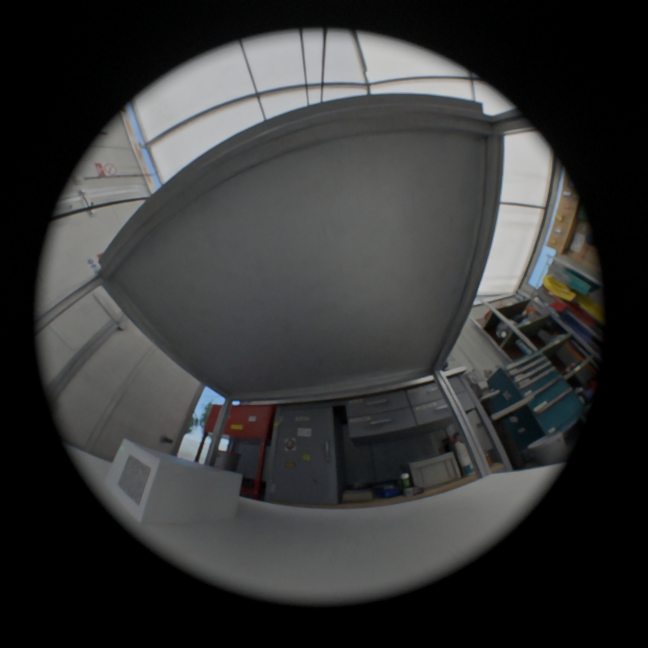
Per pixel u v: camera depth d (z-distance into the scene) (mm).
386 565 90
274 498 638
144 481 143
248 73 677
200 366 776
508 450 568
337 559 120
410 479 699
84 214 430
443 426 967
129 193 753
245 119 1014
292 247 393
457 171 250
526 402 584
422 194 300
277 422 1027
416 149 236
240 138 216
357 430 871
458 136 196
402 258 410
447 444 778
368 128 195
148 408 825
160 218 273
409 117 176
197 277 436
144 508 104
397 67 688
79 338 453
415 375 770
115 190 622
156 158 928
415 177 277
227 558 92
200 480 238
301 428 959
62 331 350
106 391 562
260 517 294
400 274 443
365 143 241
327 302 508
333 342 636
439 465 636
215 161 221
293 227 361
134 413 706
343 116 183
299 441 894
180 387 1174
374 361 733
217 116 909
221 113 902
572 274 750
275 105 994
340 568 97
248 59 560
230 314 535
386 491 614
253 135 215
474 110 136
